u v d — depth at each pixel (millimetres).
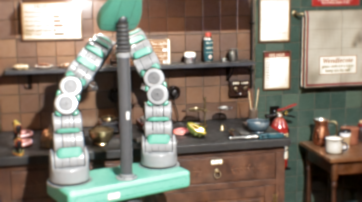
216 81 3577
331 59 3633
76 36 3347
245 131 3307
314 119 3642
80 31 3347
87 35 3369
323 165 3499
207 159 3087
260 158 3150
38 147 3015
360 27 3639
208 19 3505
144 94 3496
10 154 2891
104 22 2497
